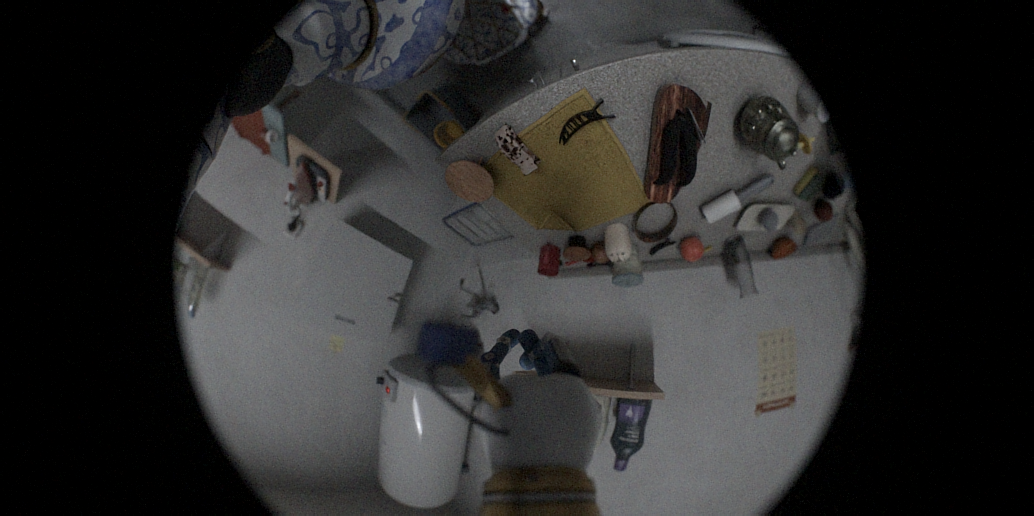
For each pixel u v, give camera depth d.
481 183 0.362
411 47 0.114
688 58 0.082
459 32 0.335
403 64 0.137
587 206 0.456
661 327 0.528
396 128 0.850
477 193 0.392
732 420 0.224
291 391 0.318
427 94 0.659
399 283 0.789
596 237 0.574
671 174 0.237
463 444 0.575
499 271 1.103
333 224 0.520
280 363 0.314
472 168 0.328
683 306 0.506
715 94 0.105
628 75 0.153
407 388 0.516
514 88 0.589
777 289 0.260
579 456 0.060
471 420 0.060
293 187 0.306
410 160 0.974
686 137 0.173
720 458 0.177
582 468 0.057
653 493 0.240
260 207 0.267
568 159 0.339
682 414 0.352
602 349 0.621
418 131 0.835
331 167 0.396
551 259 0.644
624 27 0.294
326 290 0.491
